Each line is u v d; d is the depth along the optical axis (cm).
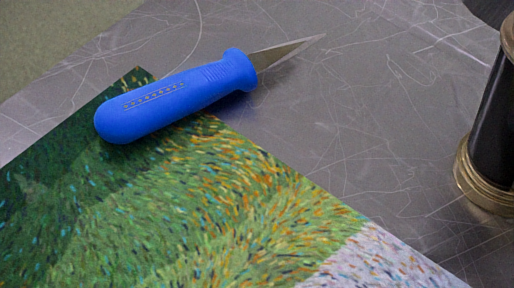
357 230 45.3
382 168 48.3
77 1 192.3
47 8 190.5
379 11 56.3
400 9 56.2
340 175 47.9
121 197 46.0
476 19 56.1
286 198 46.4
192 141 48.6
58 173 46.8
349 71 53.0
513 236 45.8
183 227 44.9
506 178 45.5
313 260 44.0
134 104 47.1
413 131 50.1
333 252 44.3
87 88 51.3
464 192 47.3
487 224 46.2
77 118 49.3
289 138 49.4
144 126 47.1
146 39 54.1
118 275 43.0
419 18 55.7
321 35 53.6
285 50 52.4
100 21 188.5
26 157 47.4
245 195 46.4
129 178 46.8
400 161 48.7
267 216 45.6
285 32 54.9
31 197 45.8
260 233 44.9
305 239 44.8
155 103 47.5
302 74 52.7
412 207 46.7
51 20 188.2
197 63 52.9
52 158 47.5
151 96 47.7
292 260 43.9
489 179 46.1
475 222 46.2
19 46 182.8
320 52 53.9
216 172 47.3
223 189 46.6
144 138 48.6
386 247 44.7
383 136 49.8
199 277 43.1
